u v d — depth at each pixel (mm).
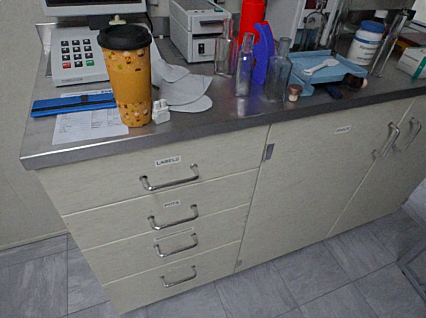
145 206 617
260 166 685
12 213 1125
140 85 433
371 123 741
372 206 1206
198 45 679
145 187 529
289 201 865
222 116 532
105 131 474
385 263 1298
